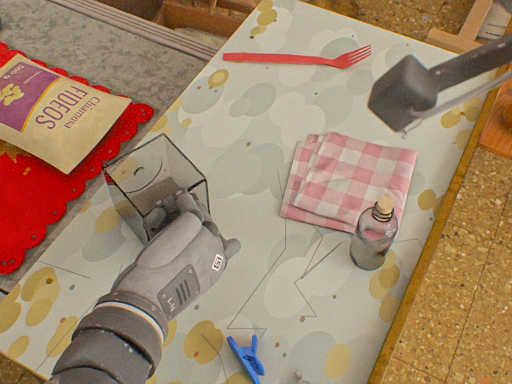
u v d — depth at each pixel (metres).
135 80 0.890
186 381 0.532
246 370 0.531
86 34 0.951
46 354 0.544
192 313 0.571
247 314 0.571
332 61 0.787
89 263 0.601
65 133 0.770
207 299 0.580
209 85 0.759
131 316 0.406
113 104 0.815
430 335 1.286
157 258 0.441
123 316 0.400
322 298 0.583
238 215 0.640
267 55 0.787
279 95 0.751
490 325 1.303
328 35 0.823
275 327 0.564
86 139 0.782
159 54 0.926
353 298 0.584
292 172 0.674
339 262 0.608
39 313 0.568
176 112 0.729
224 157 0.688
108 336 0.393
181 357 0.545
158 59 0.919
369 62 0.791
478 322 1.306
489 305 1.331
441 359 1.254
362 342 0.557
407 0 1.999
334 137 0.706
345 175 0.670
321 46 0.808
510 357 1.260
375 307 0.578
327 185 0.661
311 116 0.730
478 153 1.599
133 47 0.934
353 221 0.626
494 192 1.521
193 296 0.469
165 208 0.500
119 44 0.938
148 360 0.412
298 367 0.541
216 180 0.668
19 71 0.833
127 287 0.427
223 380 0.533
